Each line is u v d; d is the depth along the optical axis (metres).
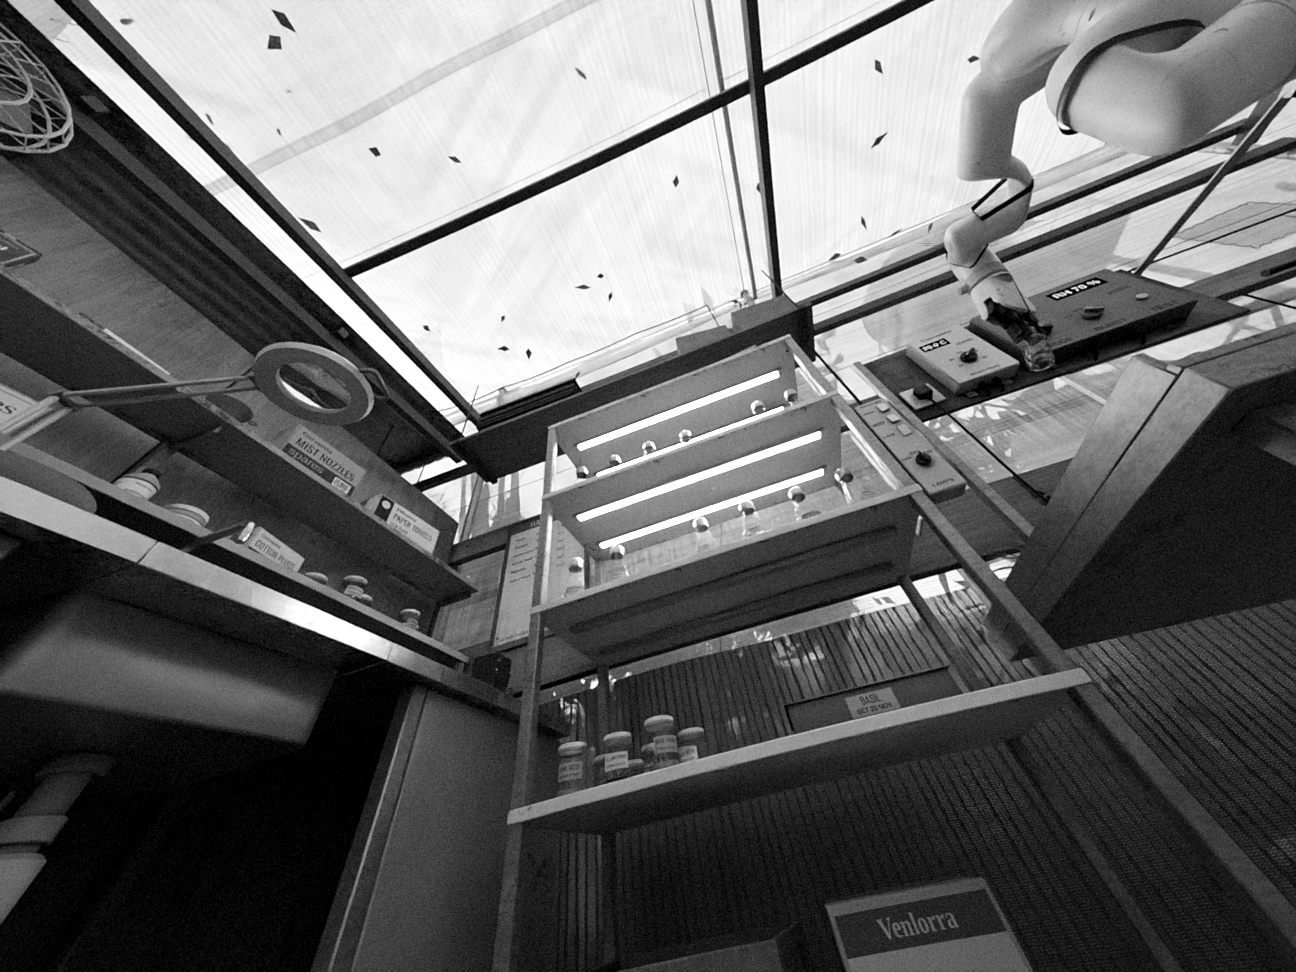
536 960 0.930
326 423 0.929
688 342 1.959
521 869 0.741
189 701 0.589
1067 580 0.772
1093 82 0.503
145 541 0.533
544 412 1.968
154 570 0.533
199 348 1.319
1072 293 1.185
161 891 0.910
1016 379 1.112
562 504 1.411
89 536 0.493
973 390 1.134
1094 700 0.640
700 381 1.618
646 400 1.641
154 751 0.621
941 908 0.622
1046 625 0.908
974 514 1.347
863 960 0.605
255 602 0.618
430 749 0.841
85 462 1.009
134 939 0.864
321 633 0.688
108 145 1.400
